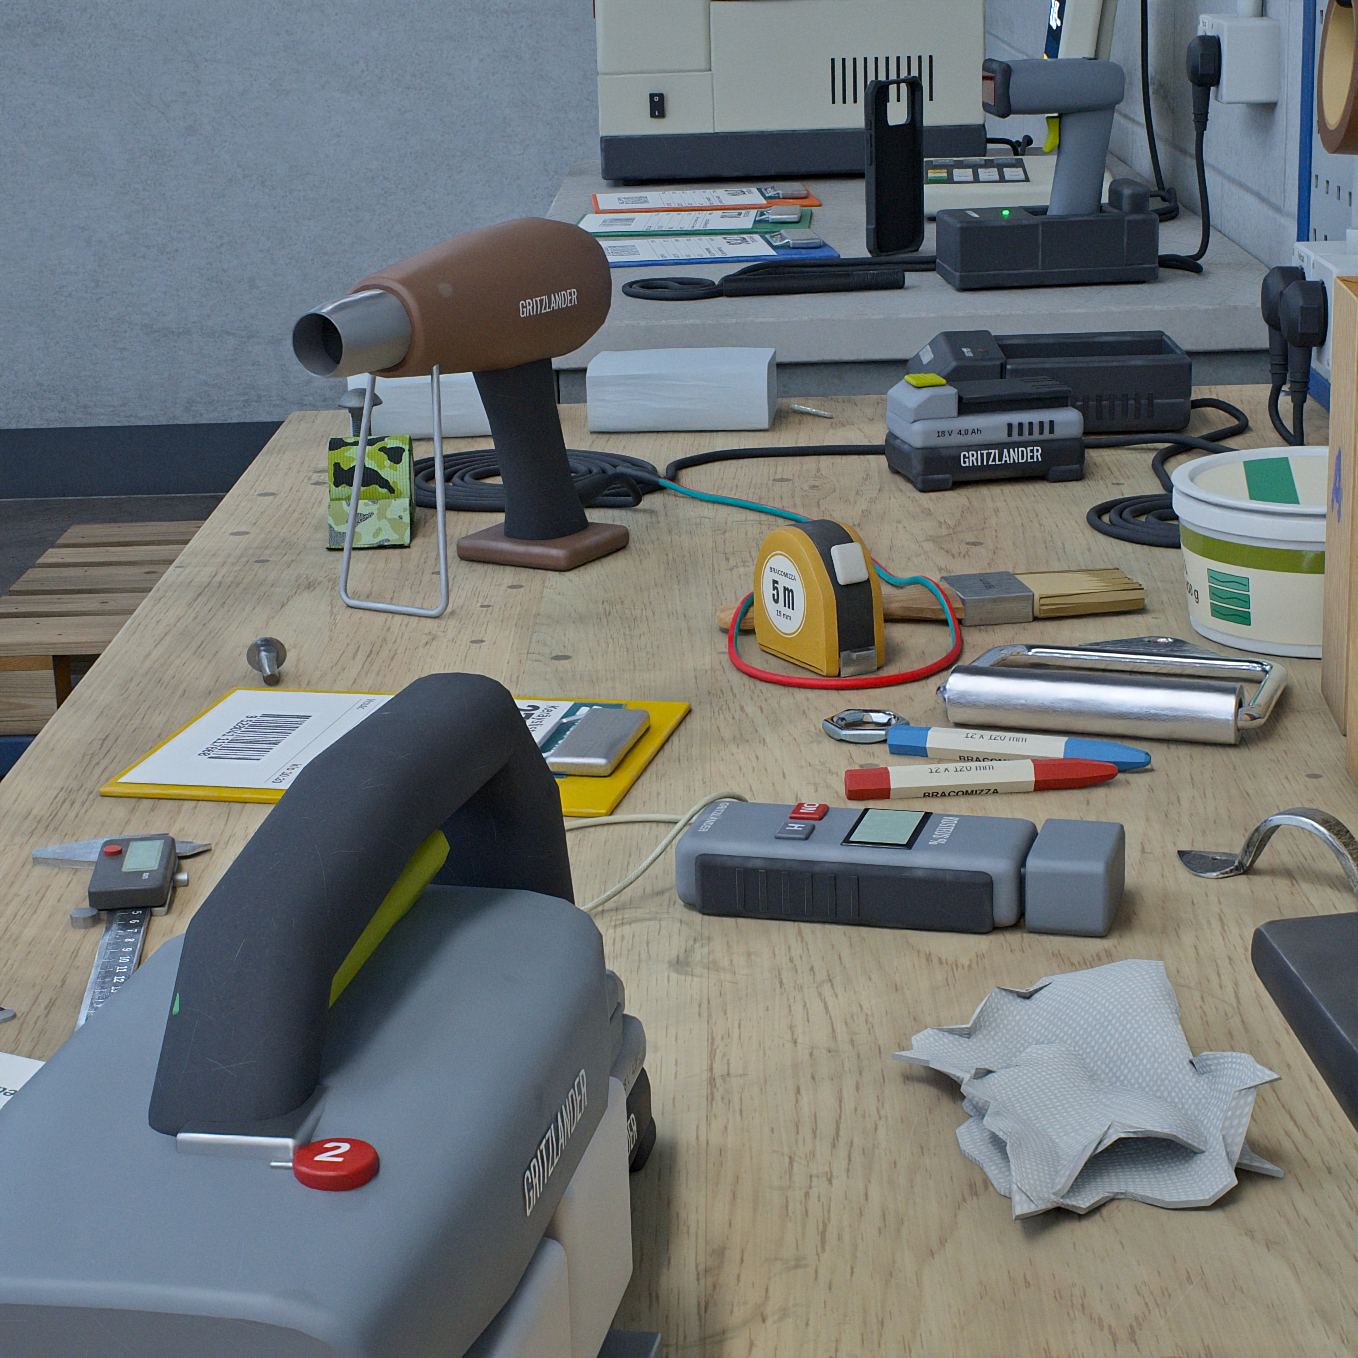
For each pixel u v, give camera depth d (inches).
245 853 26.01
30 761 51.98
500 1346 24.67
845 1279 31.98
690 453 77.52
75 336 241.94
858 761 50.44
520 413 64.21
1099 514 68.37
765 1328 30.97
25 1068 34.96
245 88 236.03
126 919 43.46
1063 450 72.19
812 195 118.27
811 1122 36.01
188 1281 22.29
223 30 234.75
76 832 47.99
